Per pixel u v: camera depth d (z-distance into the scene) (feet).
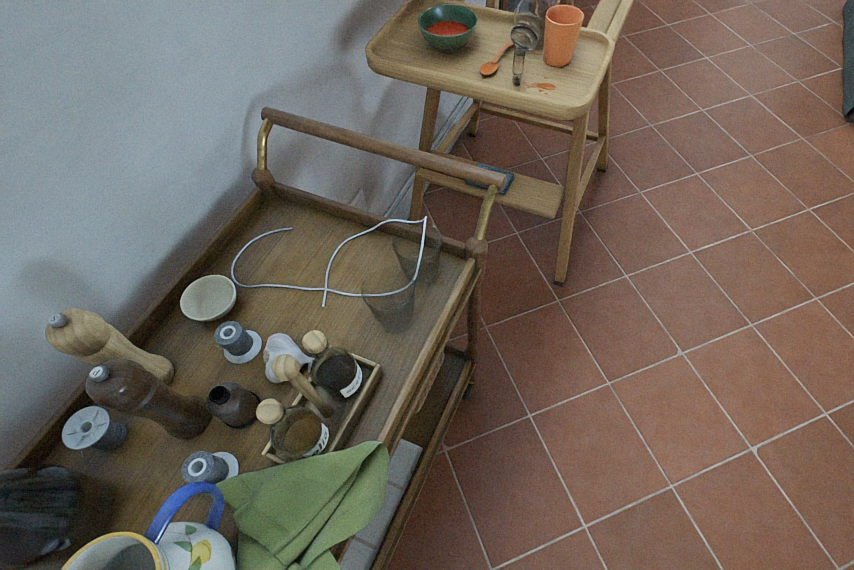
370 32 3.506
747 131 6.129
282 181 3.144
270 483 1.774
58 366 2.114
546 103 2.590
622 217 5.394
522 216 5.425
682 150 5.960
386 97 4.073
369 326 2.302
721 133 6.116
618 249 5.157
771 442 4.053
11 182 1.703
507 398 4.291
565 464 3.982
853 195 5.518
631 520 3.750
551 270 5.027
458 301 2.338
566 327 4.663
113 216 2.113
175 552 1.418
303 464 1.774
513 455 4.027
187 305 2.294
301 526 1.745
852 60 6.503
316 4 2.864
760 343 4.541
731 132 6.124
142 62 1.996
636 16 7.606
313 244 2.573
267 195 2.732
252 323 2.321
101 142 1.952
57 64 1.710
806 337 4.568
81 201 1.958
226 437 2.028
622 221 5.363
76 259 2.023
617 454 4.018
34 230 1.829
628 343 4.562
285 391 2.133
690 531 3.702
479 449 4.058
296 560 1.758
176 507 1.395
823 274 4.945
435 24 2.986
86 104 1.848
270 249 2.560
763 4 7.736
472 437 4.113
